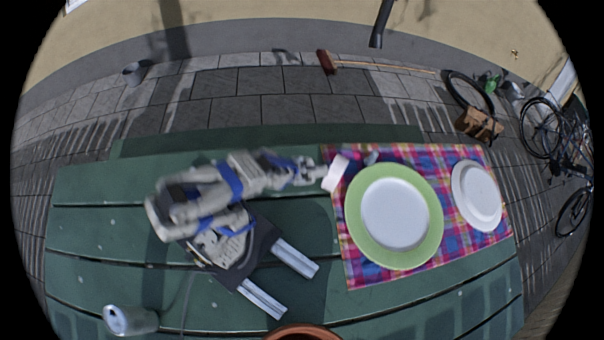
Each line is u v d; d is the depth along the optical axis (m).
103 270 0.394
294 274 0.467
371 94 1.836
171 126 1.474
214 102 1.611
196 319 0.393
